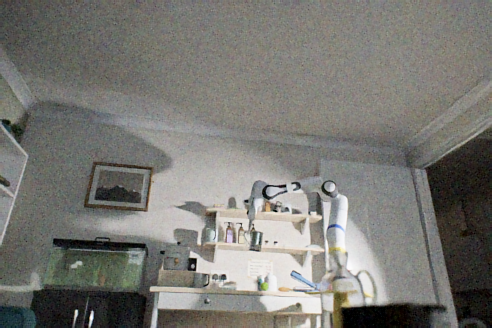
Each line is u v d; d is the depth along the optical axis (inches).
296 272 106.46
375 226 122.00
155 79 107.59
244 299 91.09
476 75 102.88
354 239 118.66
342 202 90.83
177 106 120.46
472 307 175.32
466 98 111.90
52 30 90.65
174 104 119.42
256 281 113.01
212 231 110.12
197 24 87.75
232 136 132.97
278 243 119.47
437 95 111.88
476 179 172.29
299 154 135.40
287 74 104.15
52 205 111.40
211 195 122.24
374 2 80.80
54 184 114.20
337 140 138.65
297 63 99.77
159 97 115.97
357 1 80.65
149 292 106.08
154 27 88.94
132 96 115.81
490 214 172.82
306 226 123.80
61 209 111.39
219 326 105.66
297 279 106.07
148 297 105.46
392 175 131.94
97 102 119.38
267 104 118.24
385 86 108.29
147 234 112.97
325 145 138.73
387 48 93.79
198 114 124.69
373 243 119.24
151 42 93.65
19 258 103.59
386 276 115.25
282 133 134.79
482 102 107.59
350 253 116.36
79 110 123.46
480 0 79.76
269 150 133.75
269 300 92.10
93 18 86.80
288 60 98.74
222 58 98.58
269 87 109.92
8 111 108.50
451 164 157.46
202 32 90.09
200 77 106.25
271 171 130.24
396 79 105.20
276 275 114.92
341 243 86.35
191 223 116.97
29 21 88.14
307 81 106.88
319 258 119.87
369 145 141.20
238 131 133.13
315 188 94.19
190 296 89.08
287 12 83.85
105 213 113.32
